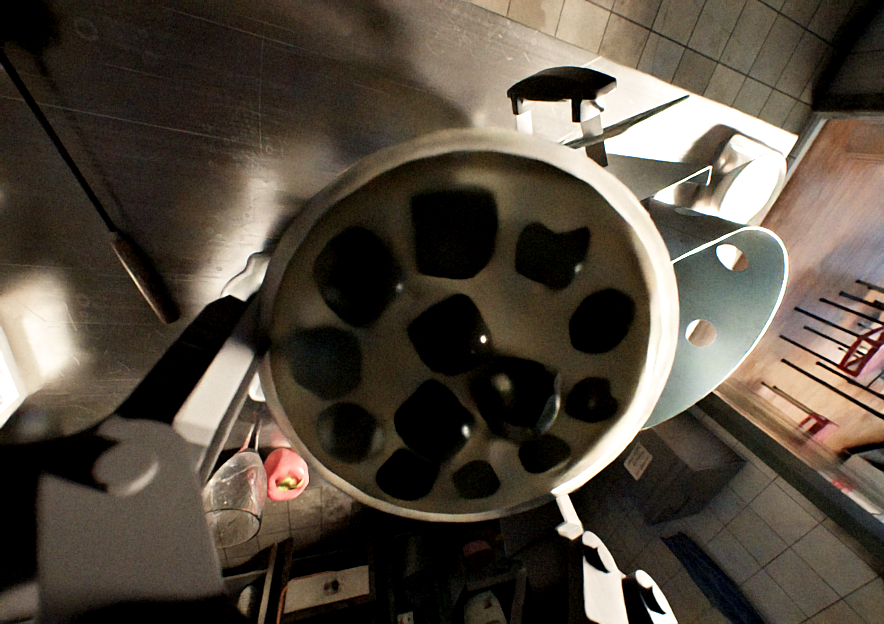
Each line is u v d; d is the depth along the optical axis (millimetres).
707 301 314
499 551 2675
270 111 344
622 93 436
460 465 77
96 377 435
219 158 353
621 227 52
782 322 2401
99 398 450
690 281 327
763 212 550
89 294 384
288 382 64
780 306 2285
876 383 3592
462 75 375
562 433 73
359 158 389
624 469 1938
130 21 287
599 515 2669
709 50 1248
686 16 1165
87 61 292
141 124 322
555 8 1046
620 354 64
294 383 65
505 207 51
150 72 306
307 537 2132
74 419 456
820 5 1278
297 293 56
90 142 319
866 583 1316
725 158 533
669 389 322
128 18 286
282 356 61
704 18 1185
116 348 423
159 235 373
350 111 364
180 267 396
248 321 59
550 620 77
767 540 1623
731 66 1305
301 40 323
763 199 542
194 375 50
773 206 1768
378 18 331
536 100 299
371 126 376
